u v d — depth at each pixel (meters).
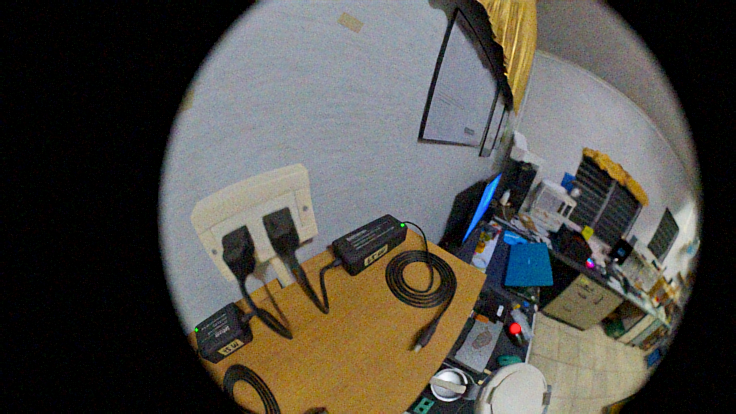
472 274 0.217
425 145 0.289
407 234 0.261
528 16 0.207
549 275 0.556
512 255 0.817
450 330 0.139
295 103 0.080
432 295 0.175
